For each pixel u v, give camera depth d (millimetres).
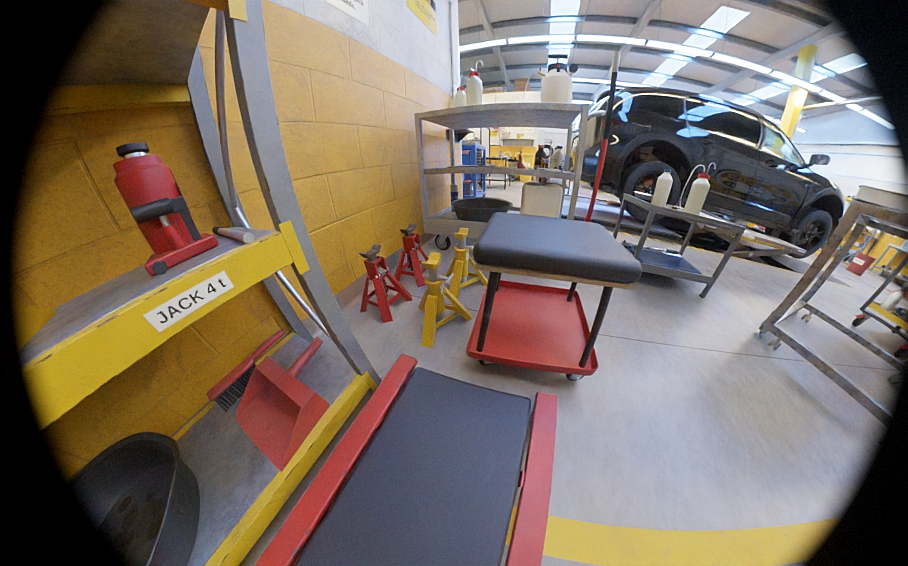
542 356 503
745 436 224
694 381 413
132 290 93
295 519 162
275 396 360
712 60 2284
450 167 1018
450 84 1265
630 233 1742
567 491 271
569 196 3746
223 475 178
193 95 175
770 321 409
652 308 752
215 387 288
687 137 1223
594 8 2341
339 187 687
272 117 171
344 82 541
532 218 536
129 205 97
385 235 1025
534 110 736
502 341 560
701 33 1731
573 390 489
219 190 293
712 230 1297
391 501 217
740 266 1065
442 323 711
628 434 347
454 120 995
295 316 555
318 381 424
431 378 451
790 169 760
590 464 311
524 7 2753
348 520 180
